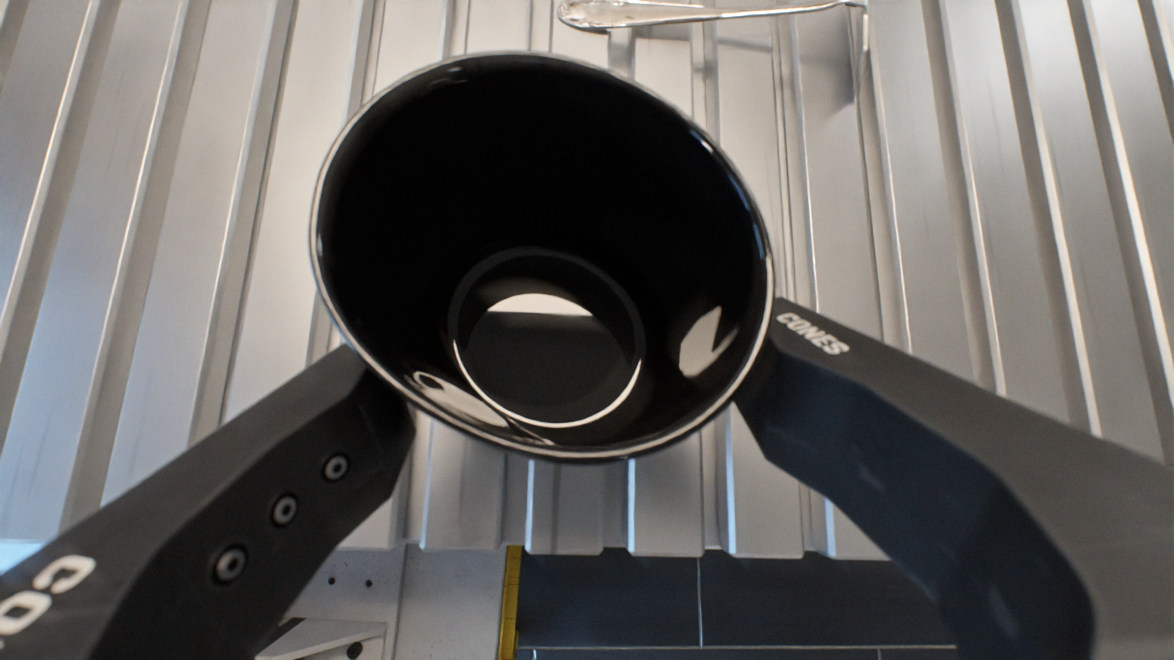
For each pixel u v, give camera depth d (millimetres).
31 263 160
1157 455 163
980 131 186
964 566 60
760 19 191
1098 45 197
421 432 164
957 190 186
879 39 192
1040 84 191
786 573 860
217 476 66
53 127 167
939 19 198
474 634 391
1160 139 189
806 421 81
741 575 856
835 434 77
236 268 166
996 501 54
